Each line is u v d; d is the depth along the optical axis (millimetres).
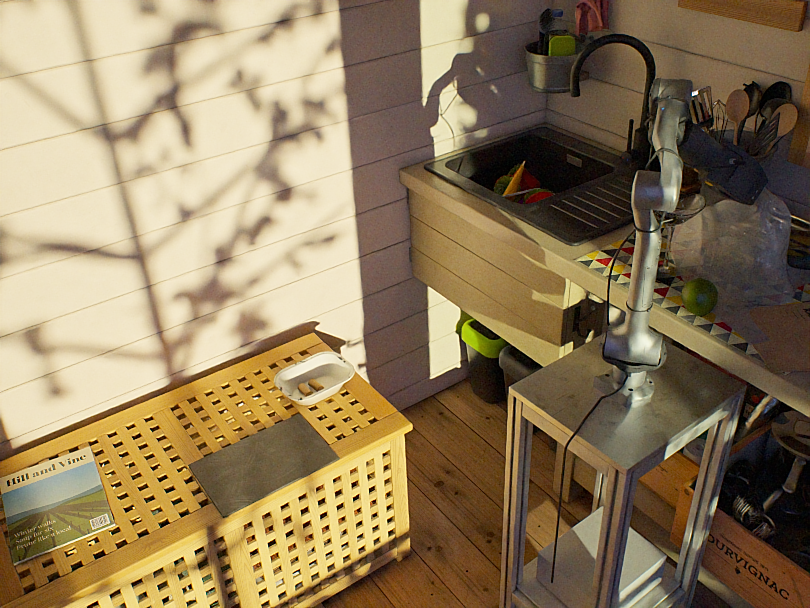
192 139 1892
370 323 2503
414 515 2376
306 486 1875
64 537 1708
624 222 1951
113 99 1745
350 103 2105
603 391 1622
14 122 1648
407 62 2153
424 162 2323
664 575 1988
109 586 1656
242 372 2176
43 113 1673
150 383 2128
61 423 2020
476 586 2159
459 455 2580
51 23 1608
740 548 1831
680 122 1471
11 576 1633
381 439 1935
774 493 1939
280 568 2036
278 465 1864
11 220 1731
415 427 2699
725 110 2007
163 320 2064
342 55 2028
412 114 2241
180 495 1805
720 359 1544
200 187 1959
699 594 2108
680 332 1606
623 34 2013
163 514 1761
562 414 1575
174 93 1818
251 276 2163
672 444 1524
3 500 1805
